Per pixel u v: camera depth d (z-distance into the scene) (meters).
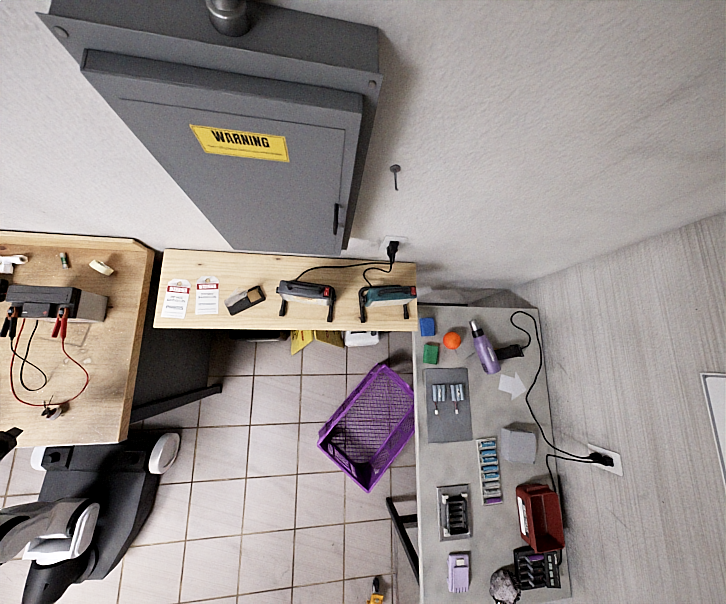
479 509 1.086
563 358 1.163
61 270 0.861
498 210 0.696
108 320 0.858
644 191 0.616
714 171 0.549
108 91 0.278
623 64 0.346
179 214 0.712
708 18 0.299
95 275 0.875
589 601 1.023
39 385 0.798
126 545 1.378
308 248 0.685
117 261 0.893
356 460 1.743
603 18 0.299
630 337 0.910
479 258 1.042
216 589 1.501
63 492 1.330
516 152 0.497
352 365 1.847
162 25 0.259
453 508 1.055
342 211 0.511
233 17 0.256
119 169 0.540
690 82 0.370
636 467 0.882
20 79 0.364
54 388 0.803
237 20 0.260
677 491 0.779
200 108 0.297
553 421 1.205
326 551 1.624
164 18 0.261
